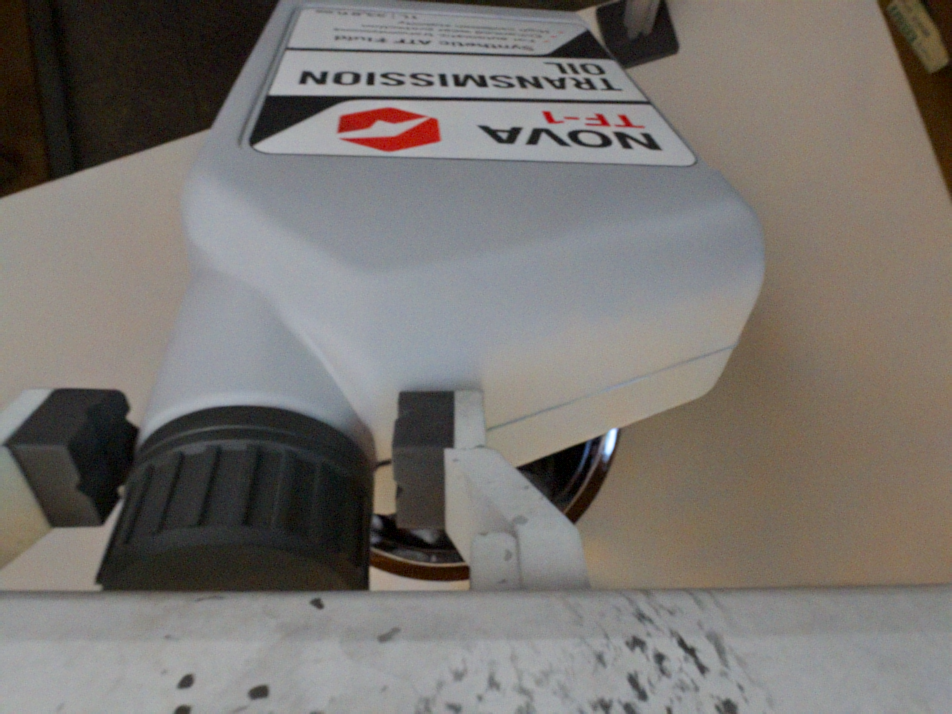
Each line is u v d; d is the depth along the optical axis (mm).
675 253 130
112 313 584
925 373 486
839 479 487
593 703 50
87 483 95
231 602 58
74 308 590
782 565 487
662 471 506
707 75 531
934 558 473
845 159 510
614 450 409
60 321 590
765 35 528
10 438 89
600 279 122
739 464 498
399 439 92
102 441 100
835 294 501
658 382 144
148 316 578
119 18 1650
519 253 119
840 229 505
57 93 1514
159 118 1604
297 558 85
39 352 590
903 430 485
